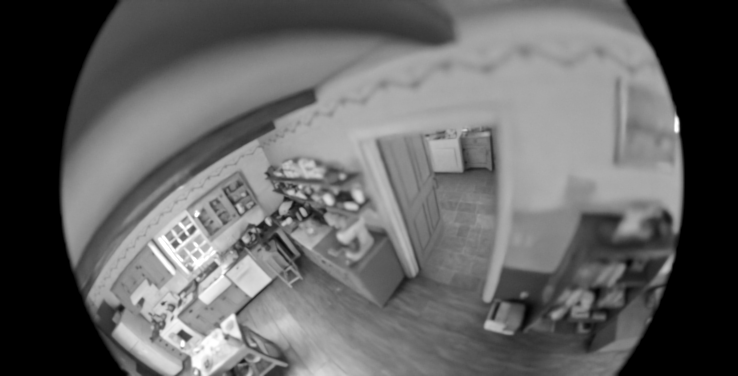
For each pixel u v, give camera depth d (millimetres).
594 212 518
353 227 1808
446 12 521
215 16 83
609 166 379
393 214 1843
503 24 464
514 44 491
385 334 1704
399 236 1952
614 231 337
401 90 1001
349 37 323
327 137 1719
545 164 676
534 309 1000
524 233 945
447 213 3209
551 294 749
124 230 710
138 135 246
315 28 227
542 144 645
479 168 4057
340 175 1639
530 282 1066
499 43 534
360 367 1374
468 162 4075
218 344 1056
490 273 1339
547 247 848
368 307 2123
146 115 224
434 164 4535
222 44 134
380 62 963
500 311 1211
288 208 3367
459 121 878
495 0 368
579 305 528
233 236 2859
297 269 3222
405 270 2276
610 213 422
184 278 2001
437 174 4570
